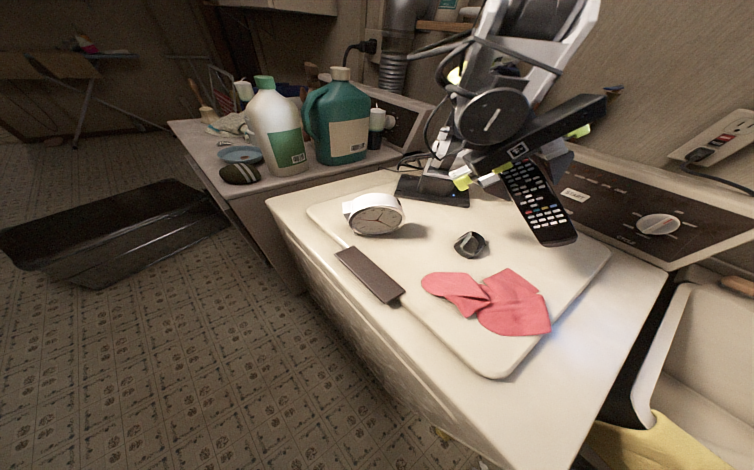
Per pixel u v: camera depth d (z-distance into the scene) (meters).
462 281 0.350
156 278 1.253
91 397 0.857
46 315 1.064
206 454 0.770
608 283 0.408
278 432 0.825
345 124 0.567
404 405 0.702
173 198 1.298
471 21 0.637
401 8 0.664
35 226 1.063
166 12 2.116
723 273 0.532
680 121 0.470
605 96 0.195
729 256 0.521
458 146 0.420
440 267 0.382
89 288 1.179
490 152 0.232
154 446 0.775
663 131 0.493
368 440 0.828
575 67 0.538
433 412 0.389
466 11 0.568
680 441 0.289
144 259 1.264
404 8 0.664
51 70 1.814
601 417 0.373
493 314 0.319
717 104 0.429
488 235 0.455
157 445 0.777
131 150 2.320
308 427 0.842
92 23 1.950
